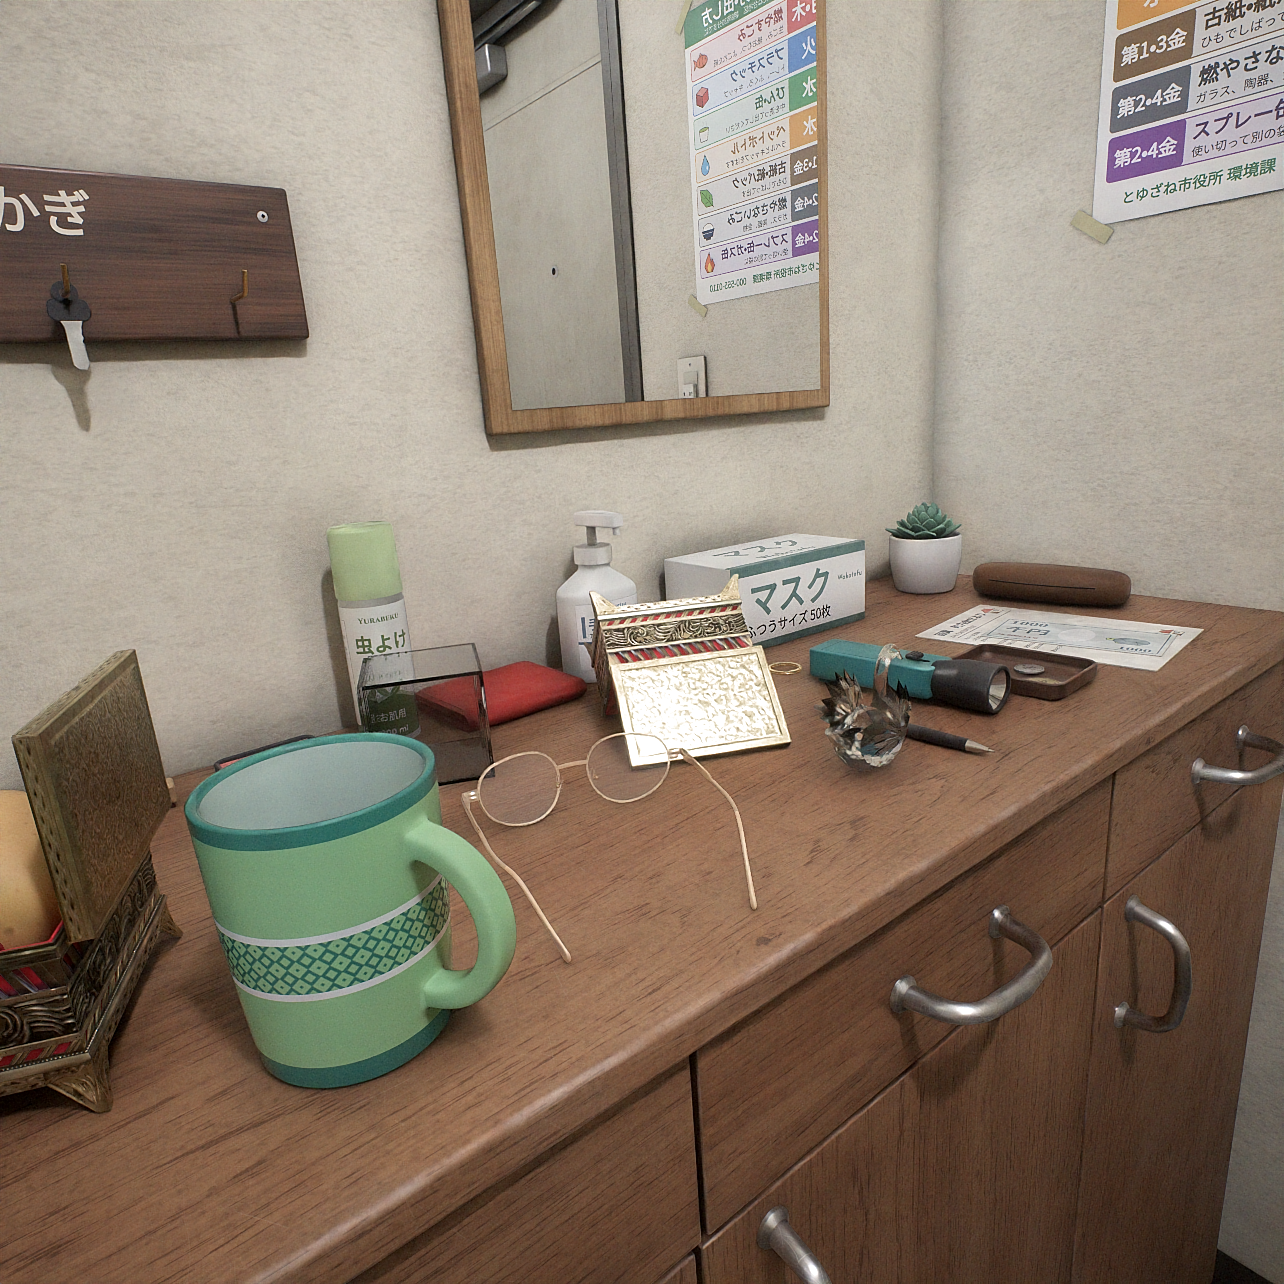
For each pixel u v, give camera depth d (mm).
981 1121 551
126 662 372
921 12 990
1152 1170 802
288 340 630
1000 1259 610
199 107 572
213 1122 306
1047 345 1003
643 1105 348
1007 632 822
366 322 662
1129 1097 725
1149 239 898
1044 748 565
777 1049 399
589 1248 343
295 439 645
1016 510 1077
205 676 634
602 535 835
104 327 548
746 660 620
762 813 504
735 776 556
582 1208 336
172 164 568
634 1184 353
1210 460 899
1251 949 887
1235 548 899
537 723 677
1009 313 1030
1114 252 927
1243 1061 946
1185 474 920
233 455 620
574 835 494
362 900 298
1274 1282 1036
